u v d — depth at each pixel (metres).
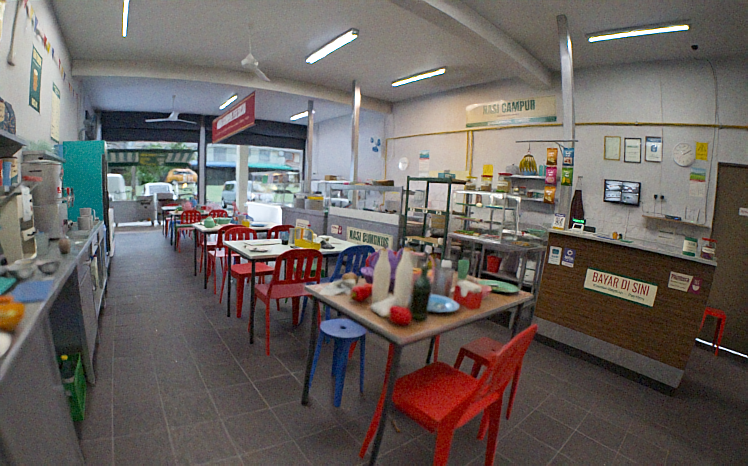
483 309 1.335
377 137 7.221
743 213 1.346
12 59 1.791
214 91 6.510
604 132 2.872
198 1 2.957
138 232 9.011
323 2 2.932
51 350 1.013
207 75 5.059
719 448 0.691
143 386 1.956
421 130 5.990
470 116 4.893
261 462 1.386
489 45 2.798
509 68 3.234
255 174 8.910
